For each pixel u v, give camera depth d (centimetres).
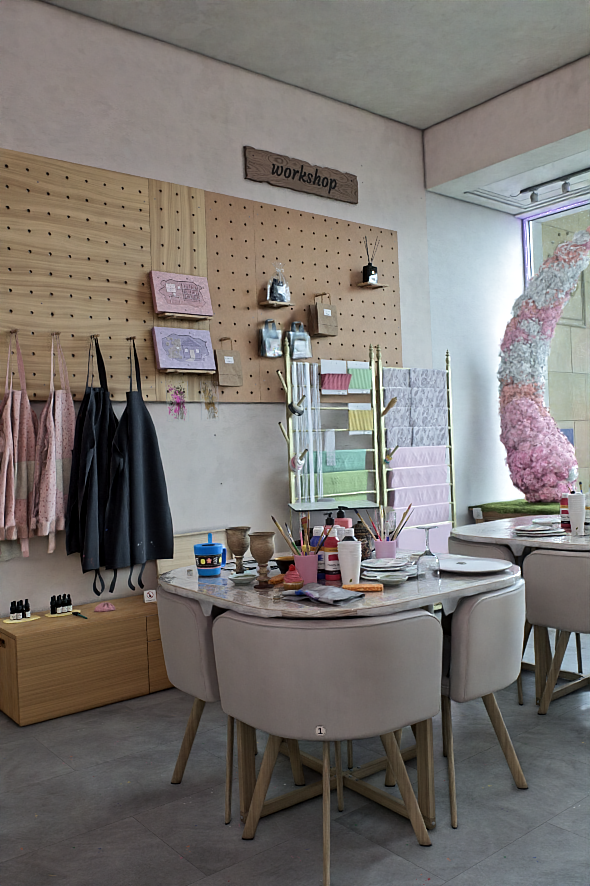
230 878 205.0
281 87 482.3
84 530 382.3
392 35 431.4
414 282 557.1
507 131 508.3
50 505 364.5
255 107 468.8
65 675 339.1
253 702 206.8
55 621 351.8
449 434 558.3
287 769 274.4
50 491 364.3
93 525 379.3
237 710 214.8
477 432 599.5
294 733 199.9
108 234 400.9
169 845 223.6
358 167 523.8
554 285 558.7
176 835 229.4
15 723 331.2
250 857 215.4
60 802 253.8
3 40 371.2
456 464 582.3
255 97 469.0
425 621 207.1
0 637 343.3
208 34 423.0
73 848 223.4
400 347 540.5
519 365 575.5
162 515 411.0
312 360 488.4
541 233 663.2
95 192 396.7
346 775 258.2
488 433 608.4
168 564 419.5
